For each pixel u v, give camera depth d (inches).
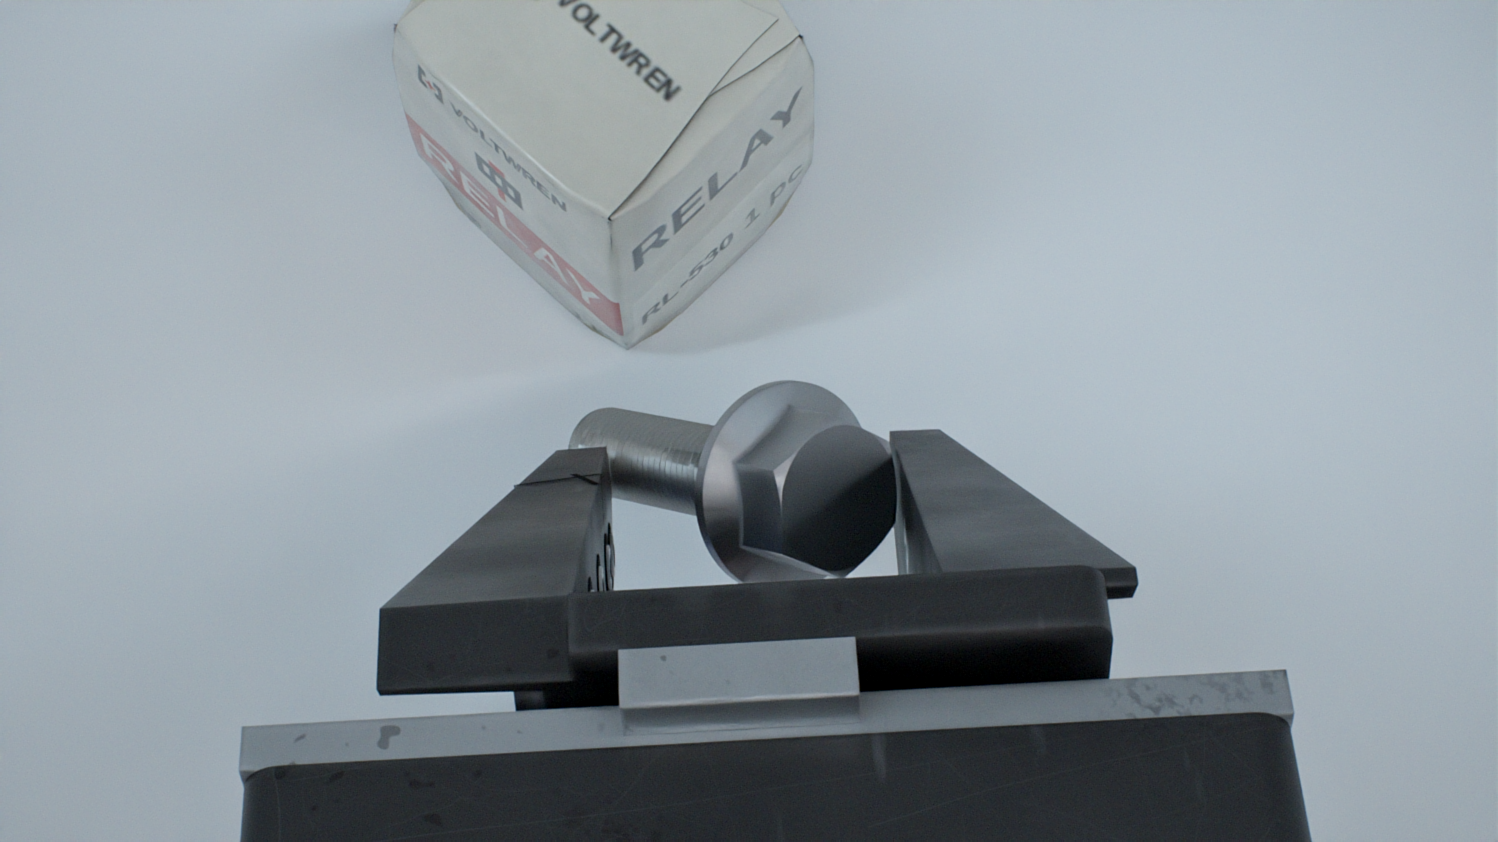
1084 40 18.93
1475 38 18.91
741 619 11.35
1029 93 18.83
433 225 18.61
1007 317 18.40
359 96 18.87
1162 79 18.85
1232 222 18.56
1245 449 18.14
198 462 18.18
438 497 18.10
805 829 10.97
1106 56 18.90
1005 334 18.37
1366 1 18.99
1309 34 18.93
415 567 17.98
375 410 18.27
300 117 18.83
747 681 11.18
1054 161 18.69
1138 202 18.61
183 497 18.12
